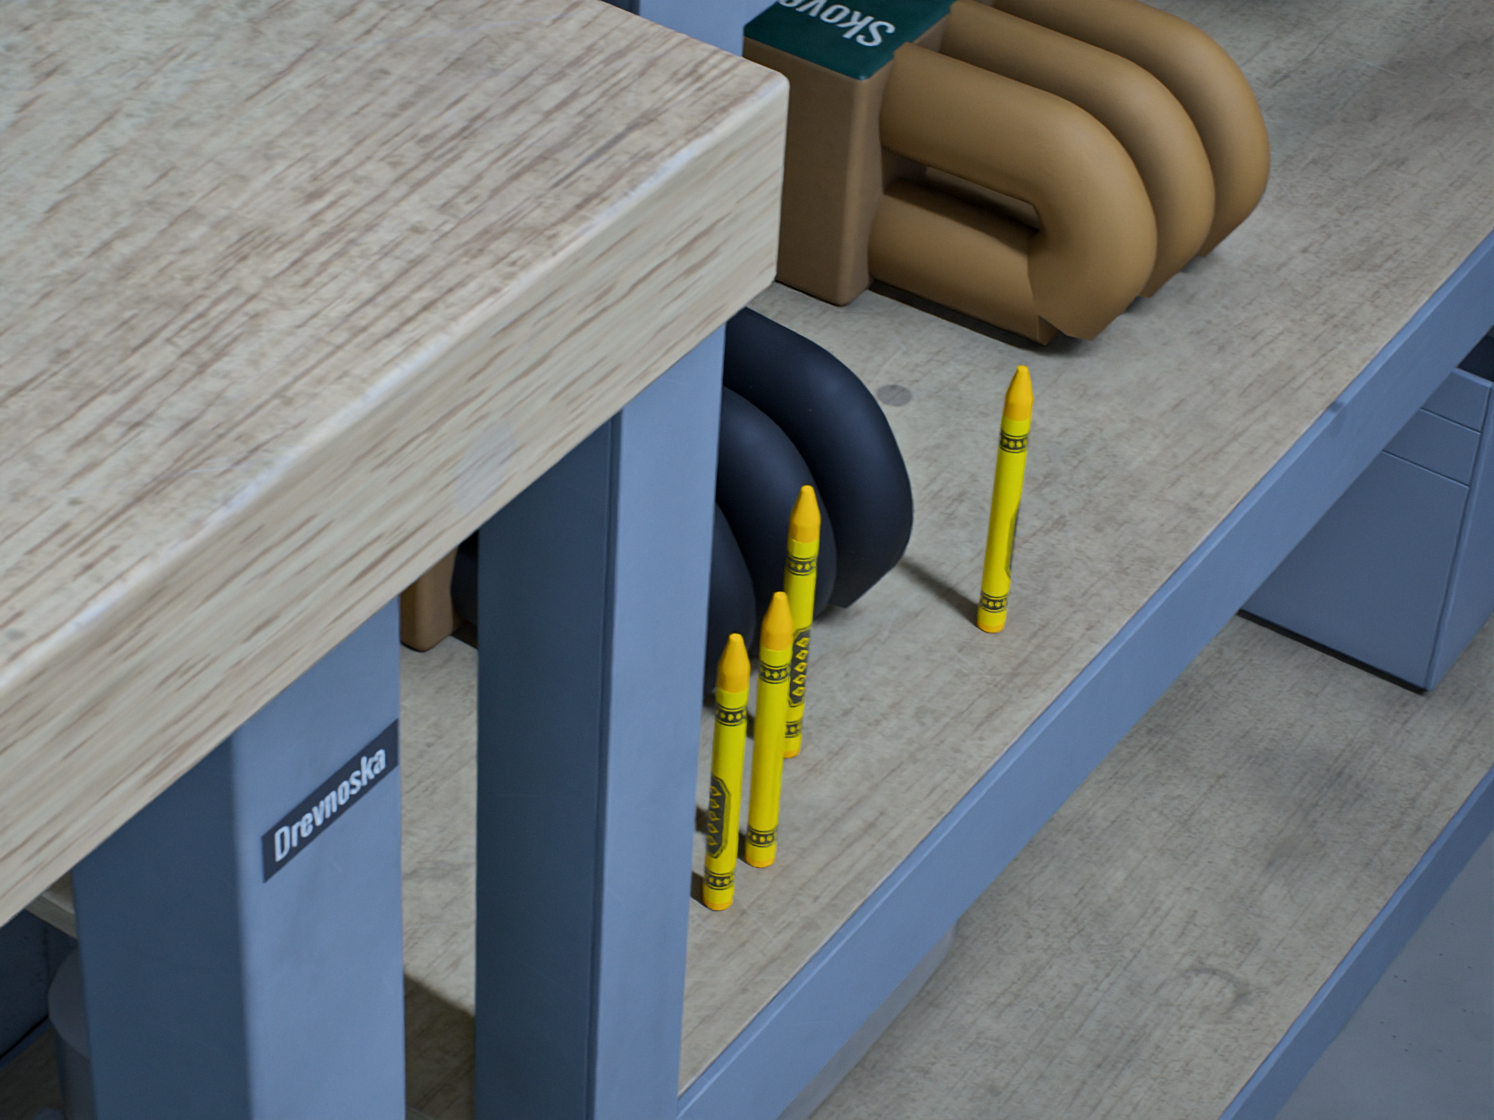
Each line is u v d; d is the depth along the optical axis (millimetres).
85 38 514
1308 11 1351
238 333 463
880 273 1191
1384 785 1564
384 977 622
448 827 999
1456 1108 1585
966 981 1463
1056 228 1142
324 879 590
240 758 555
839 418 1021
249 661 454
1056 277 1152
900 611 1078
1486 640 1640
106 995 612
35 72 506
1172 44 1168
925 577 1090
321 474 451
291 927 587
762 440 1002
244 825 563
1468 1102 1588
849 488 1027
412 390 461
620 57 517
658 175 495
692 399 762
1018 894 1503
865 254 1186
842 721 1040
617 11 526
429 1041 939
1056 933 1487
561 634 786
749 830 987
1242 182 1179
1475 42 1341
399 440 463
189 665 442
